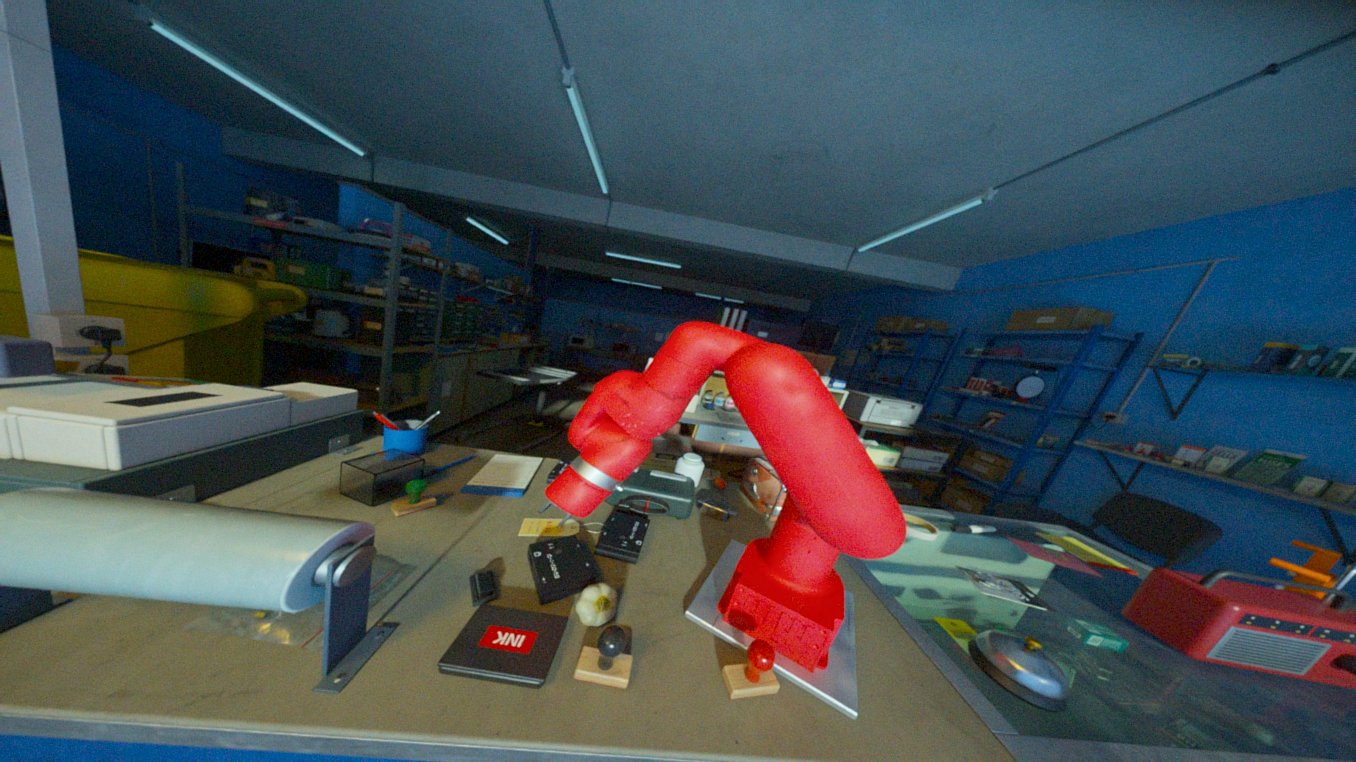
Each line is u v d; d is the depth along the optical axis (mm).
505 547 465
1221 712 599
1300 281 1489
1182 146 1366
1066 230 2188
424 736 252
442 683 288
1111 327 2066
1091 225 2077
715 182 2320
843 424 263
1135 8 927
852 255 3134
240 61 1834
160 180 2495
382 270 2134
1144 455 1666
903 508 829
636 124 1815
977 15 1009
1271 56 989
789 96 1444
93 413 374
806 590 380
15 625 279
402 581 383
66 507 246
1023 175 1695
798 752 280
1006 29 1035
